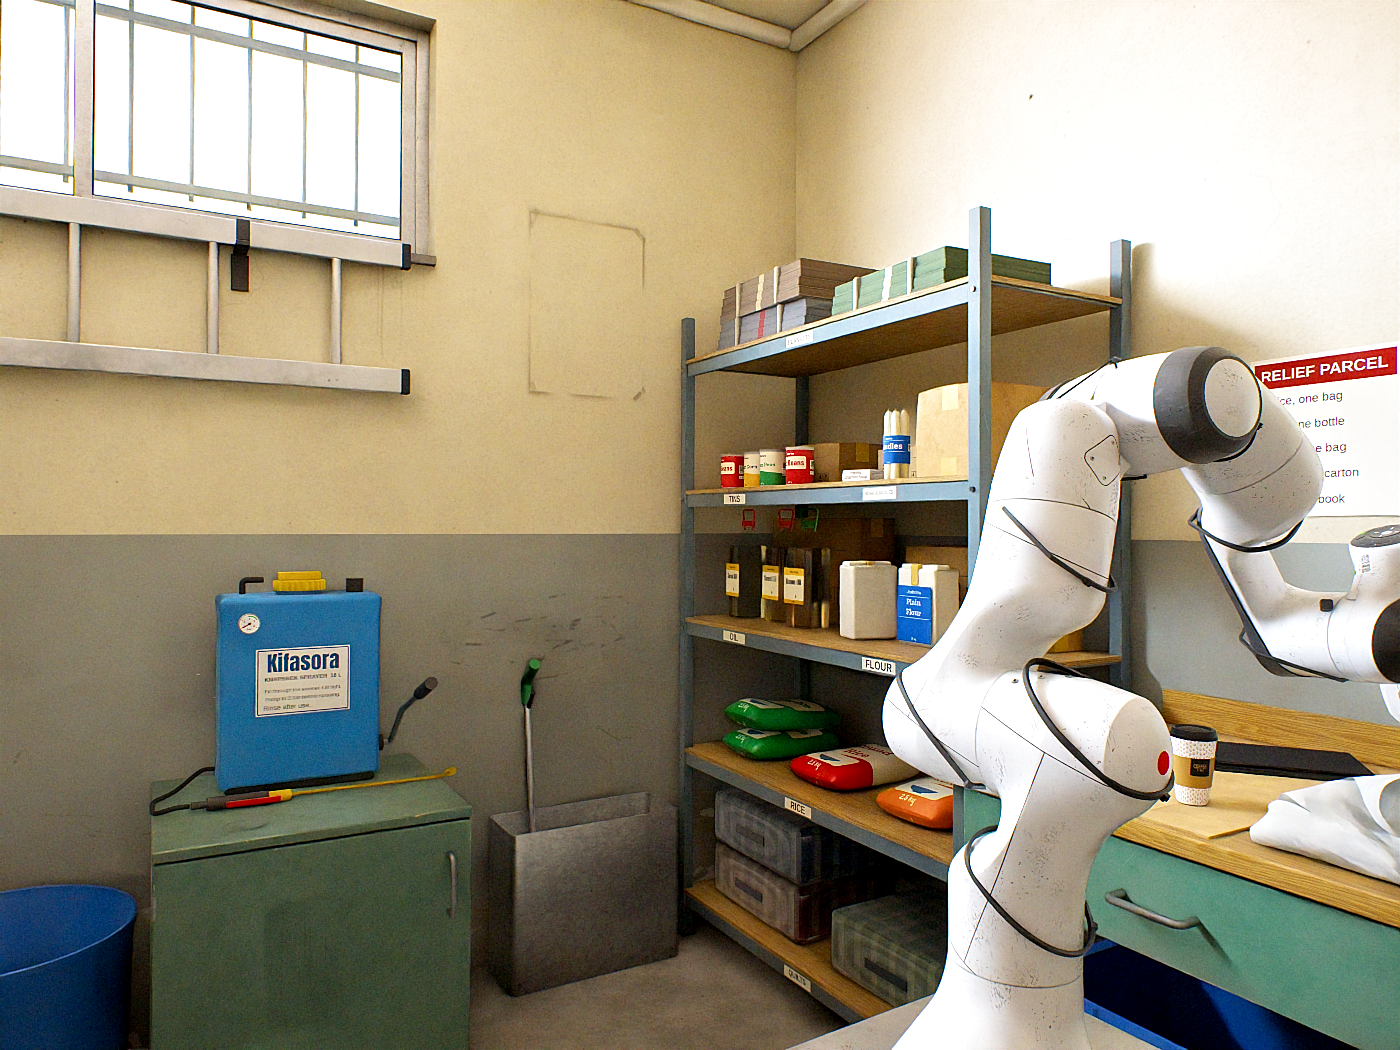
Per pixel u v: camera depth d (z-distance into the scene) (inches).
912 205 106.32
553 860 99.35
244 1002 72.10
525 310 107.02
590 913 101.39
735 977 101.89
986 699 31.31
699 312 118.19
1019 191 93.20
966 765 31.61
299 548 95.13
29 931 81.92
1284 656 41.99
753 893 102.72
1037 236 91.26
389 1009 77.38
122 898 81.33
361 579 90.93
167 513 89.51
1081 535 31.47
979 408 72.66
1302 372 69.94
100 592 86.76
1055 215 89.46
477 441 104.23
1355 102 67.18
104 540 86.94
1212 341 76.12
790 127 125.16
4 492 83.34
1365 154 66.61
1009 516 32.42
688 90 117.56
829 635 94.74
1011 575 31.77
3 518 83.29
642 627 114.00
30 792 84.10
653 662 114.71
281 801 82.06
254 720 83.87
